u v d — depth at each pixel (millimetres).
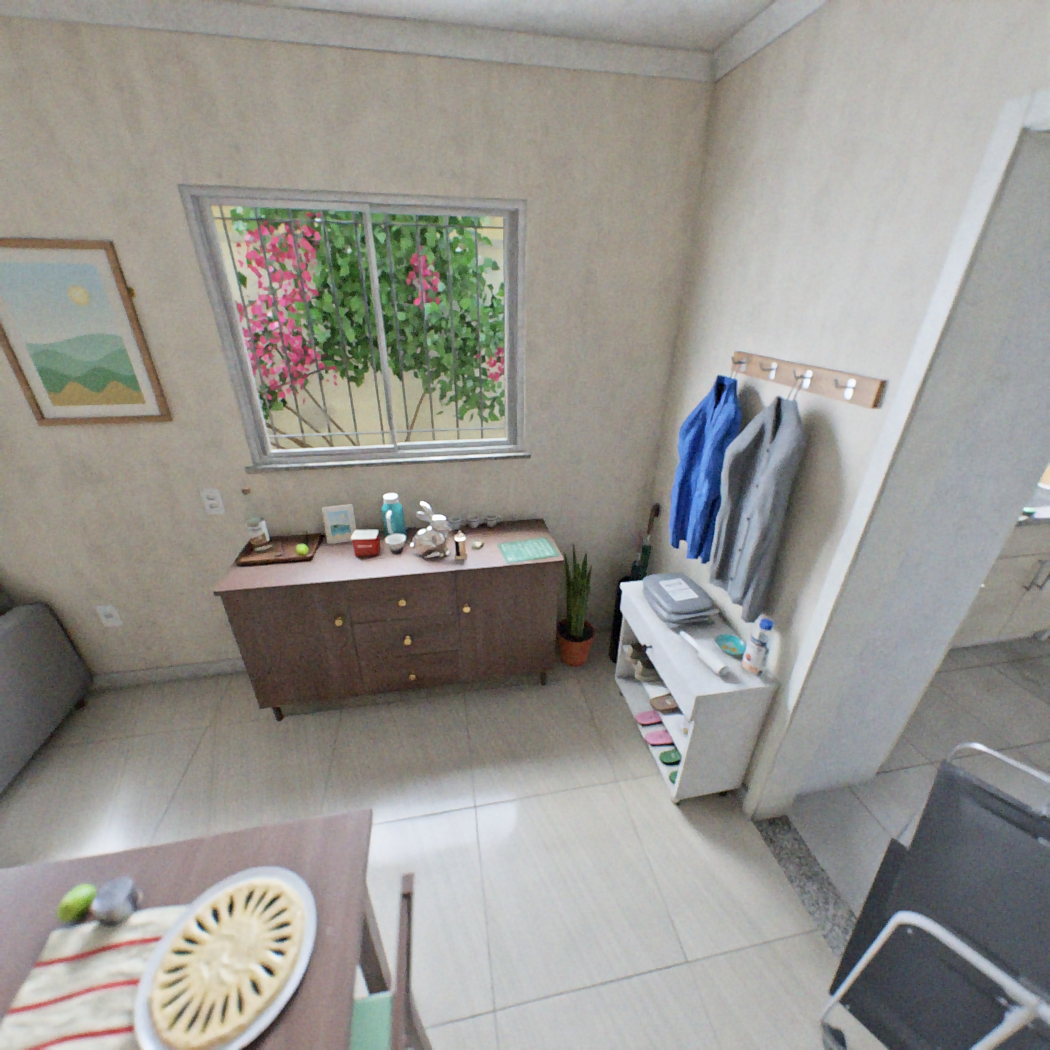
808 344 1368
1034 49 825
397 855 1690
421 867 1656
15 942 856
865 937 1326
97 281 1621
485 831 1768
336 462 2062
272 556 2008
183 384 1821
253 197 1614
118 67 1408
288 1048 740
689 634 1796
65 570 2065
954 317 983
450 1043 1271
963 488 1293
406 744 2102
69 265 1588
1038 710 2310
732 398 1601
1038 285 1051
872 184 1138
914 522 1235
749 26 1435
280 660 1995
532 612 2130
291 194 1628
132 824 1778
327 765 2006
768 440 1444
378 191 1659
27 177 1479
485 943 1465
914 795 1913
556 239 1830
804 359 1387
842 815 1836
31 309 1622
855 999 1207
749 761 1774
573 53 1568
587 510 2420
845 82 1188
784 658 1567
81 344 1694
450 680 2227
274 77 1479
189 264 1655
